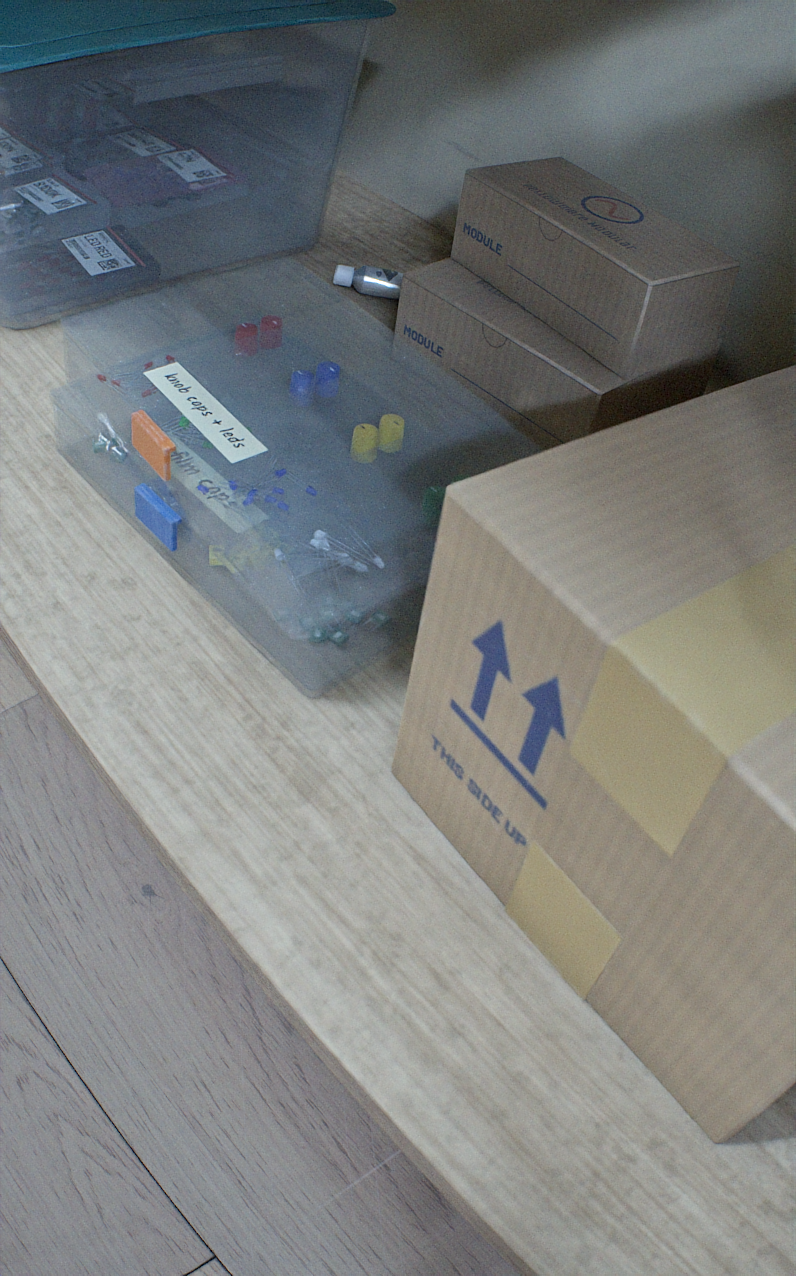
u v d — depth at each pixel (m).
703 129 0.627
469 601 0.357
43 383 0.611
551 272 0.581
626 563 0.330
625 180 0.695
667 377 0.609
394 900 0.412
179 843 0.416
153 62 1.072
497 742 0.375
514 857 0.394
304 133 0.934
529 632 0.336
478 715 0.378
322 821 0.432
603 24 0.643
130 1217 0.487
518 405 0.608
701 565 0.334
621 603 0.317
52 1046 0.548
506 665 0.353
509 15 0.697
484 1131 0.350
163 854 0.419
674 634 0.311
